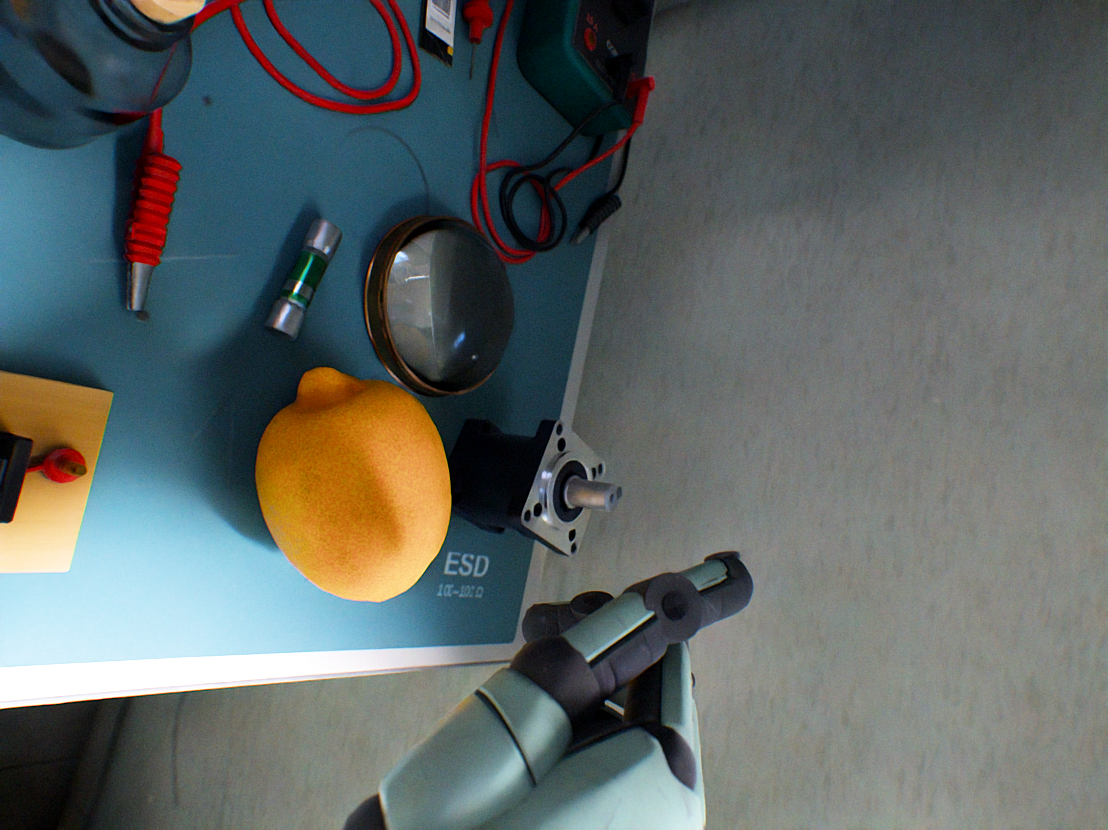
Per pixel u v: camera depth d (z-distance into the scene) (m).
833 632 0.441
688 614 0.158
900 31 0.529
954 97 0.490
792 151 0.557
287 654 0.283
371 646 0.318
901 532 0.433
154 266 0.222
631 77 0.411
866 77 0.536
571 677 0.140
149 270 0.221
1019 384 0.417
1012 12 0.482
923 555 0.423
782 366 0.512
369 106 0.296
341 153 0.289
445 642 0.360
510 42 0.375
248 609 0.266
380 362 0.313
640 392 0.582
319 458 0.226
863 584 0.438
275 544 0.274
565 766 0.128
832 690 0.432
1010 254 0.440
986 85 0.479
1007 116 0.465
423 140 0.327
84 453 0.208
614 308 0.624
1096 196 0.421
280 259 0.268
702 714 0.476
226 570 0.257
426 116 0.327
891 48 0.530
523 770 0.123
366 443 0.230
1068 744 0.360
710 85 0.628
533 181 0.393
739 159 0.586
